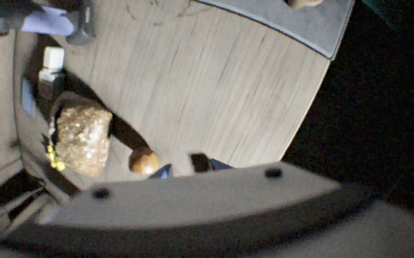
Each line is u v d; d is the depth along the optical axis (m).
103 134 0.284
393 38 0.713
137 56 0.263
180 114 0.283
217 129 0.281
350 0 0.170
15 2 0.109
